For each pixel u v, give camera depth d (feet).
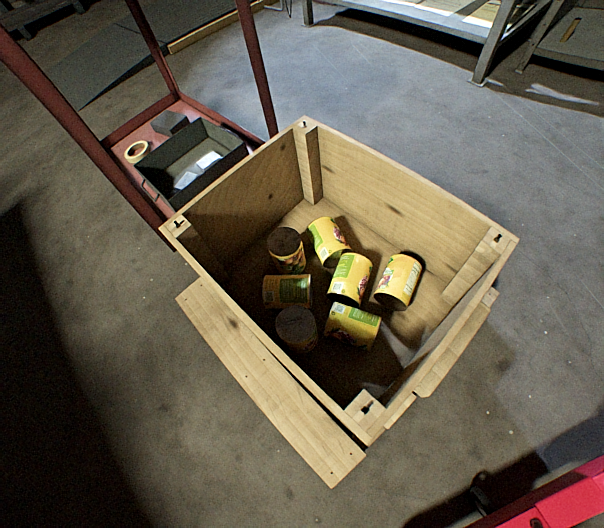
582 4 4.067
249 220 2.347
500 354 2.387
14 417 2.769
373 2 4.709
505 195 3.117
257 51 2.044
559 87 3.862
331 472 1.870
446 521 1.900
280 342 2.162
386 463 2.167
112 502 2.278
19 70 1.225
